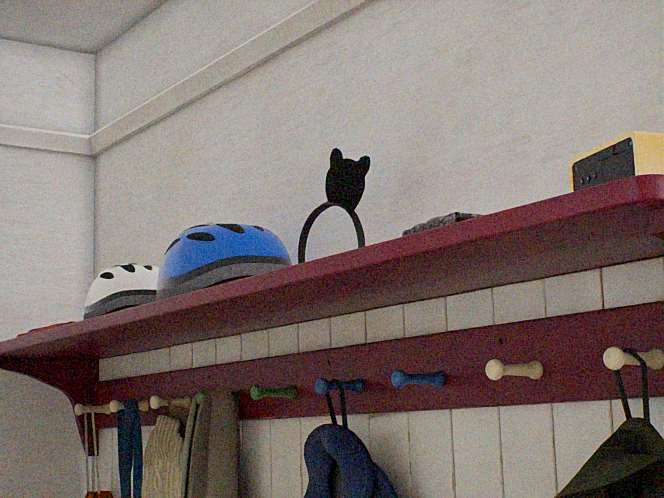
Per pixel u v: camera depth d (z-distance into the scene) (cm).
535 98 141.2
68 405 246.9
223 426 185.2
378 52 169.9
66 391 239.7
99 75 261.3
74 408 241.1
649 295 122.2
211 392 187.0
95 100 262.1
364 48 173.1
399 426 156.6
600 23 133.1
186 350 211.4
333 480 162.2
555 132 137.9
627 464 109.5
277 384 180.5
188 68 223.0
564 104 137.0
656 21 126.1
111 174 251.0
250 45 198.1
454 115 154.0
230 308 157.8
